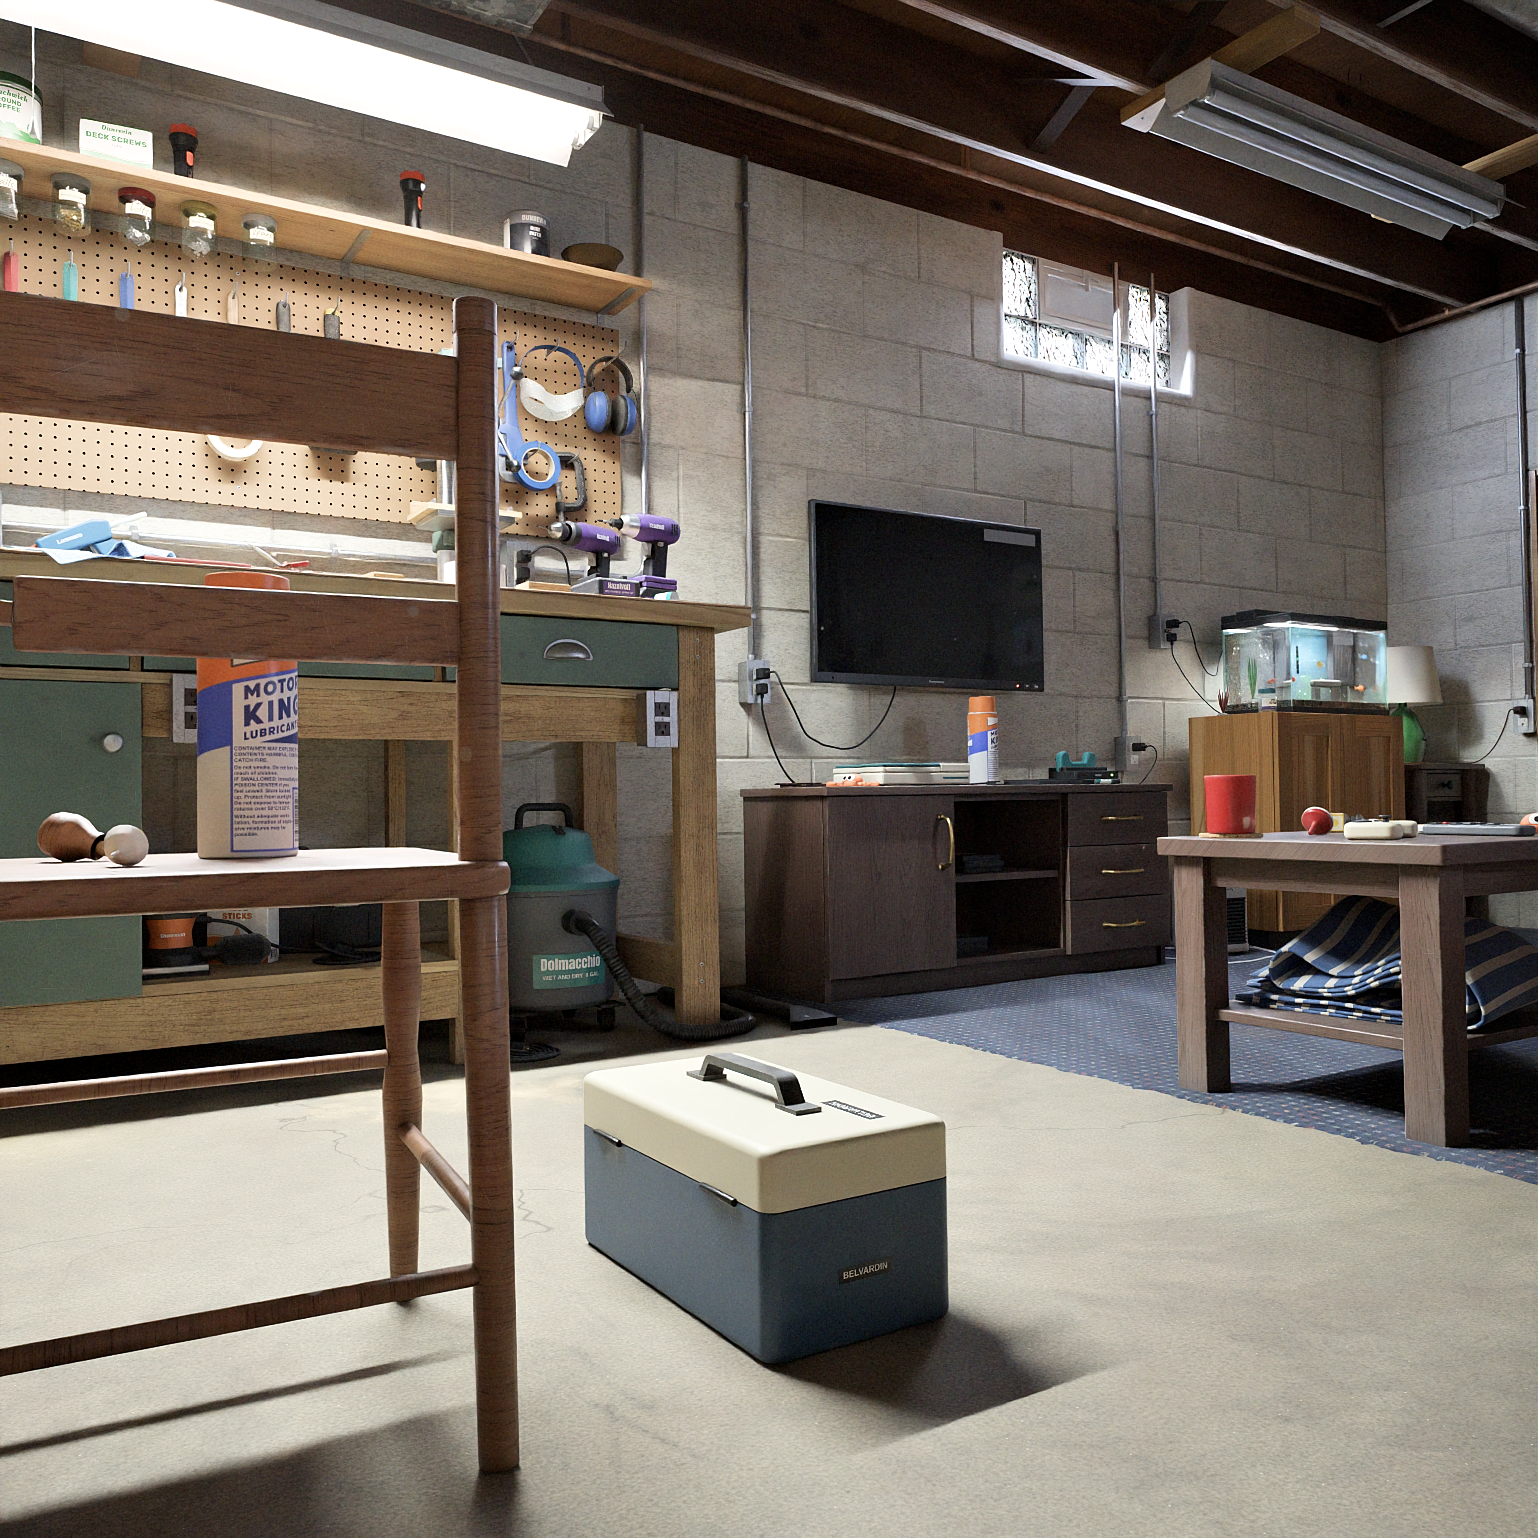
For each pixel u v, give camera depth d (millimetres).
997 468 3925
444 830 2995
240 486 2756
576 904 2684
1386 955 2006
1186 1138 1854
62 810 2076
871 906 3137
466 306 998
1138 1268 1351
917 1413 1041
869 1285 1177
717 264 3423
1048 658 4015
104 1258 1424
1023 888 3623
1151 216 4388
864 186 3837
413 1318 1247
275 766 1120
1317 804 4099
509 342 3058
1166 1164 1726
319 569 2863
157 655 900
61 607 869
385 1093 1291
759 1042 2626
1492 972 1898
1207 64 2965
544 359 3130
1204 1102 2057
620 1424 1029
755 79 3517
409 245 2826
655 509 3307
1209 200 3882
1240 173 3962
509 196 3121
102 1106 2147
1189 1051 2143
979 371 3898
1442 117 3767
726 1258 1180
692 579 3358
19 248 2551
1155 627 4231
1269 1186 1624
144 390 897
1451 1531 865
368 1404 1070
